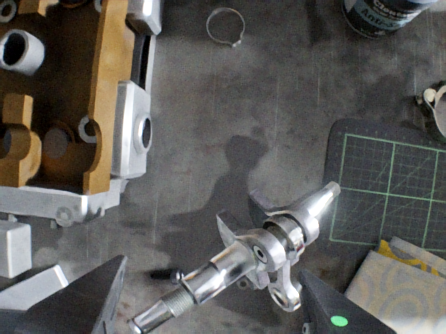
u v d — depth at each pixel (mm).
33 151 220
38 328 90
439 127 298
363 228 302
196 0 313
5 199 205
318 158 307
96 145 229
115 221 321
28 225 324
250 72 310
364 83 303
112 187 280
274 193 310
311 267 309
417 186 297
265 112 310
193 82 314
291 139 309
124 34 254
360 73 303
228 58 312
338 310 123
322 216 304
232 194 313
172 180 317
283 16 307
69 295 111
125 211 320
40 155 229
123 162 244
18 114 204
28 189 205
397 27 265
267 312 312
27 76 215
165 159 317
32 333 88
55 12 225
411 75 299
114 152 243
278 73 309
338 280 307
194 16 313
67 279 326
